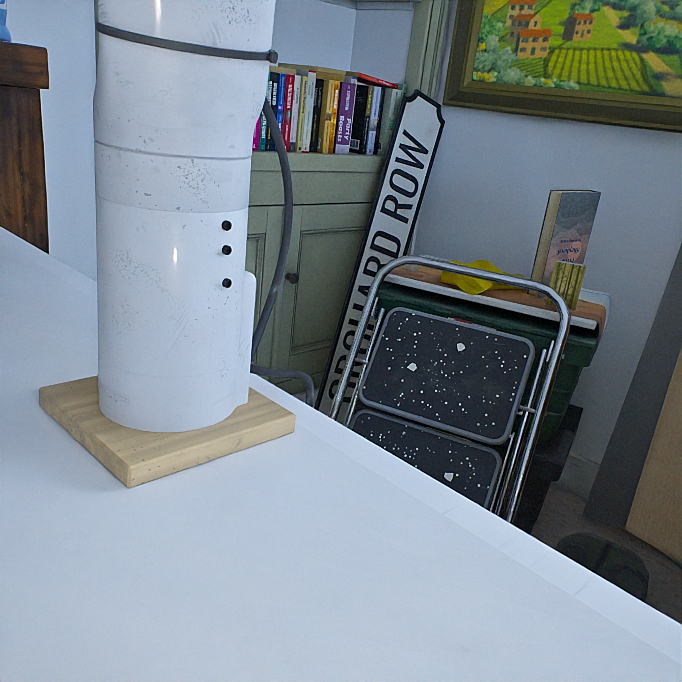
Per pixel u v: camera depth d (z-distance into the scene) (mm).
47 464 407
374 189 2126
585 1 1776
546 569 374
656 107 1688
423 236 2307
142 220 380
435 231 2267
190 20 347
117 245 391
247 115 384
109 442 409
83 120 1428
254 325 1973
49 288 713
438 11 2025
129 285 396
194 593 321
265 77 385
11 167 1243
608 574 1477
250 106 383
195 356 416
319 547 363
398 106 2104
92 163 1470
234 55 361
